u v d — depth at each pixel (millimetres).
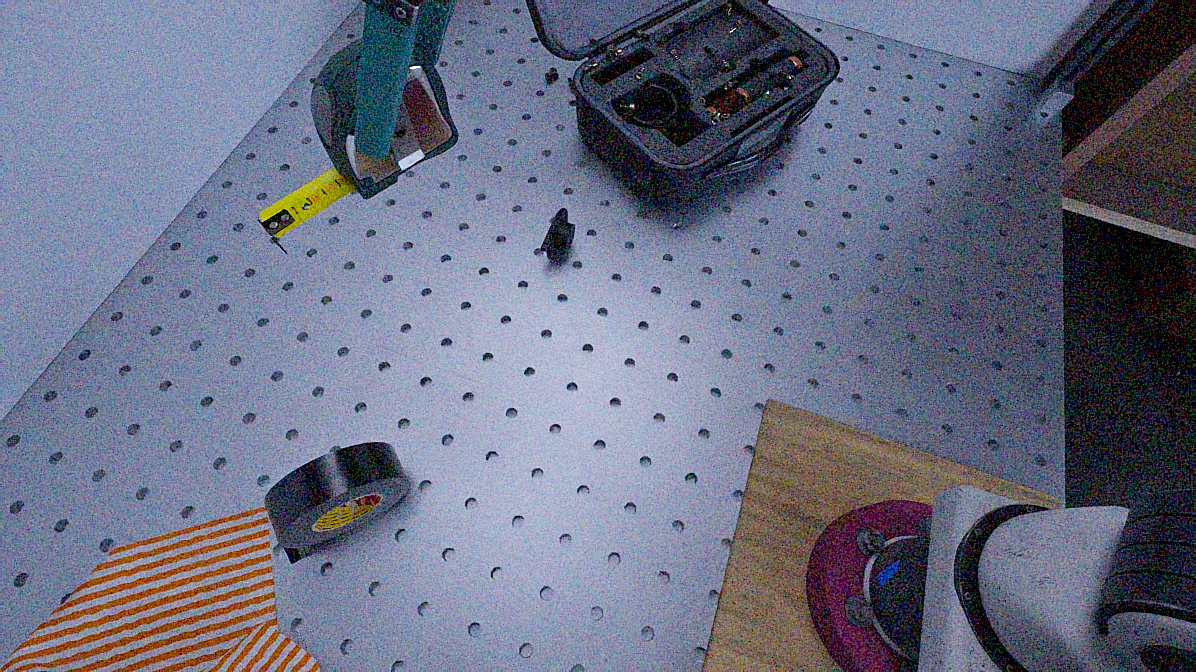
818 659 494
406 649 492
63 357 589
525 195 709
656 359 622
